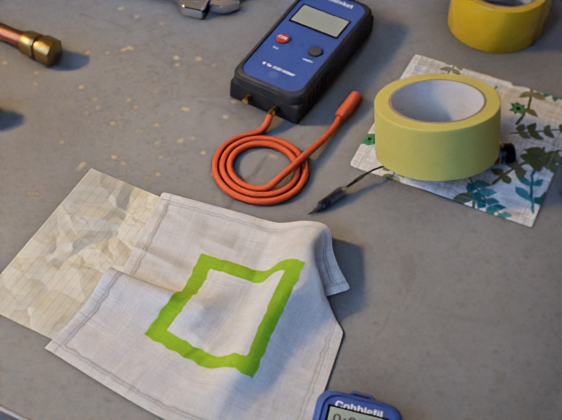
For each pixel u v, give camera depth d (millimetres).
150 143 1108
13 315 974
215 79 1168
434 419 913
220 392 912
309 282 965
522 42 1192
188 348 952
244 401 916
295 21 1179
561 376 941
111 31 1216
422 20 1230
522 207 1056
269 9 1241
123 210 1051
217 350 950
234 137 1106
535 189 1071
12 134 1115
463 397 927
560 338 965
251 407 915
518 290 997
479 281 1002
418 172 1038
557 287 999
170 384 929
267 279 981
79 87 1159
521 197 1064
